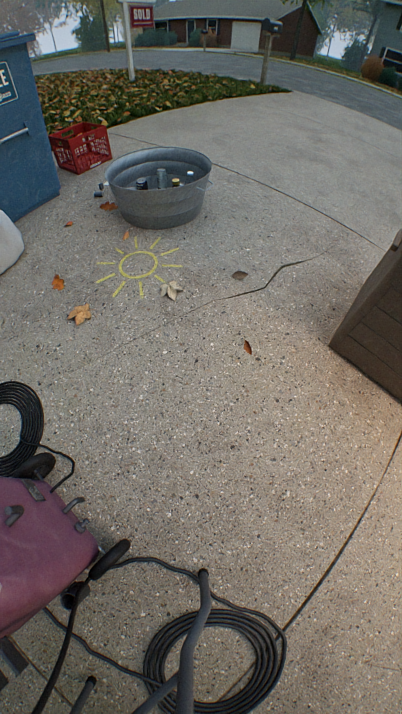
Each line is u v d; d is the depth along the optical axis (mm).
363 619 515
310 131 2321
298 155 1883
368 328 759
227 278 1117
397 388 820
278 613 544
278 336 988
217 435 808
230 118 2347
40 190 1316
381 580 572
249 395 874
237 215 1352
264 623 530
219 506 703
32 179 1224
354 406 861
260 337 983
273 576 601
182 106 2557
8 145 975
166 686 236
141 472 742
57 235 1251
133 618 527
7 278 1101
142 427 810
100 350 933
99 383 873
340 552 632
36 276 1105
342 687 409
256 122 2320
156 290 1072
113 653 467
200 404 854
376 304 684
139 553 625
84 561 464
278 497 718
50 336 953
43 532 416
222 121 2268
